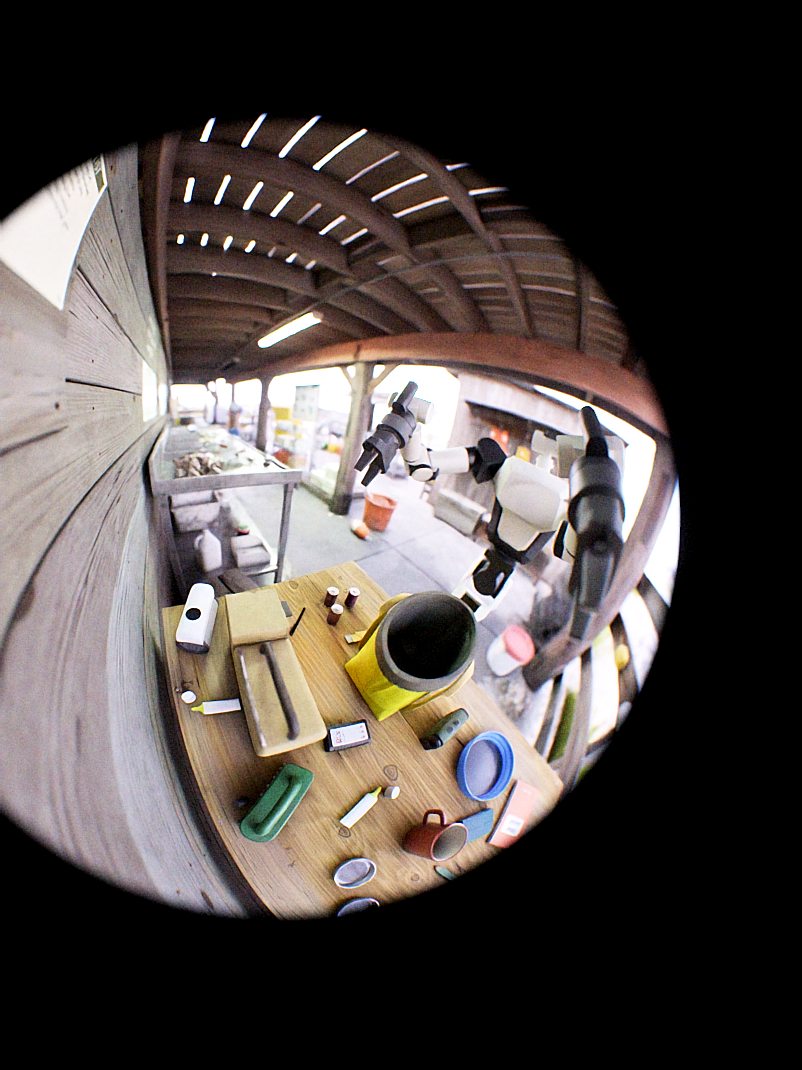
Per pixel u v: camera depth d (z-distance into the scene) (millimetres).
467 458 549
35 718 53
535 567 1727
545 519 307
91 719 119
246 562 1440
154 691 357
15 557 100
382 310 1233
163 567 1085
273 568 1466
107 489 378
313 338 2242
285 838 100
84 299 143
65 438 200
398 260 584
